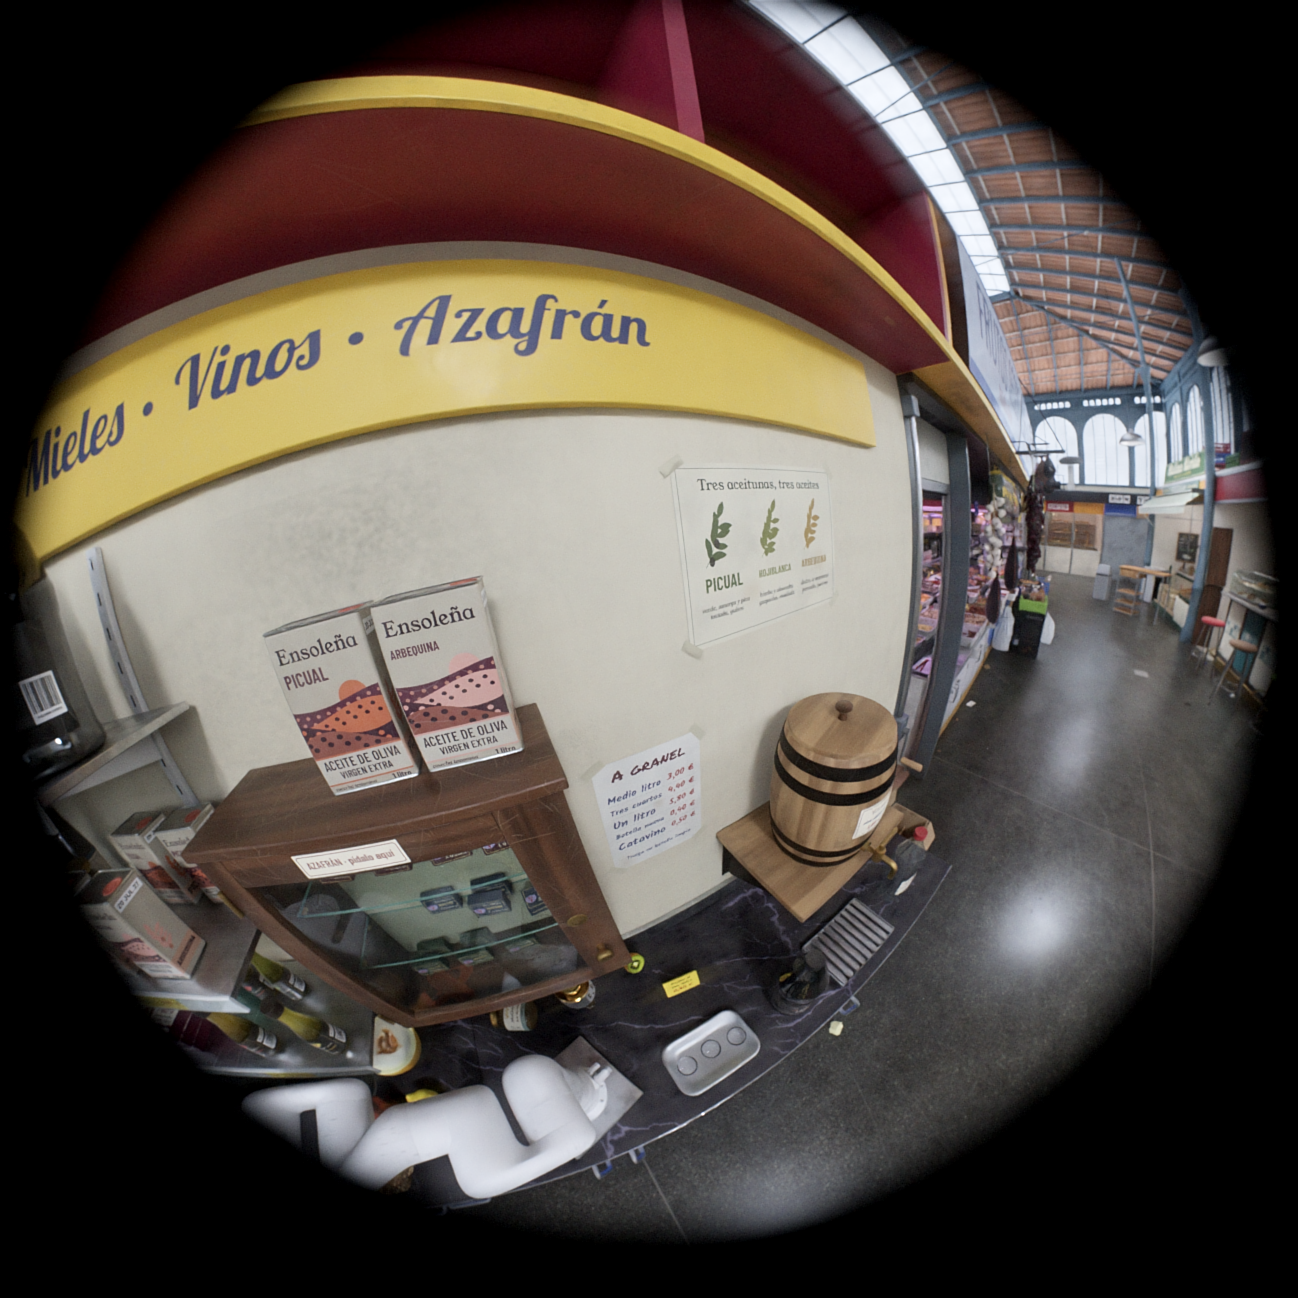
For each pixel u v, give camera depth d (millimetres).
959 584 1464
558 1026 413
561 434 389
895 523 817
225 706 230
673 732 556
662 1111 225
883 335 545
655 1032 401
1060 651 2558
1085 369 4508
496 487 368
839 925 571
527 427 368
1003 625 2894
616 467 430
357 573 309
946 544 1516
